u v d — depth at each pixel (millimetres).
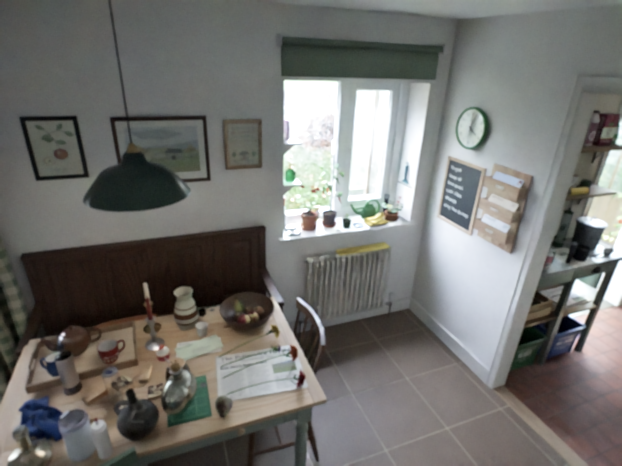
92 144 2157
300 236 2875
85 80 2026
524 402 2667
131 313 2602
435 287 3246
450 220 2960
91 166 2199
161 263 2537
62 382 1638
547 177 2156
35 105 1990
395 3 2050
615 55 1780
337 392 2688
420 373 2881
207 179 2452
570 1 1745
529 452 2318
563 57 2008
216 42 2177
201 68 2203
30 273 2261
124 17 1978
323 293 3131
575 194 2586
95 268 2394
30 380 1697
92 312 2501
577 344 3146
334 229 3016
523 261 2374
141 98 2154
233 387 1733
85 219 2301
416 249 3387
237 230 2646
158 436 1502
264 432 2380
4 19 1813
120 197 1309
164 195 1370
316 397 1706
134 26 2009
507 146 2402
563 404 2660
